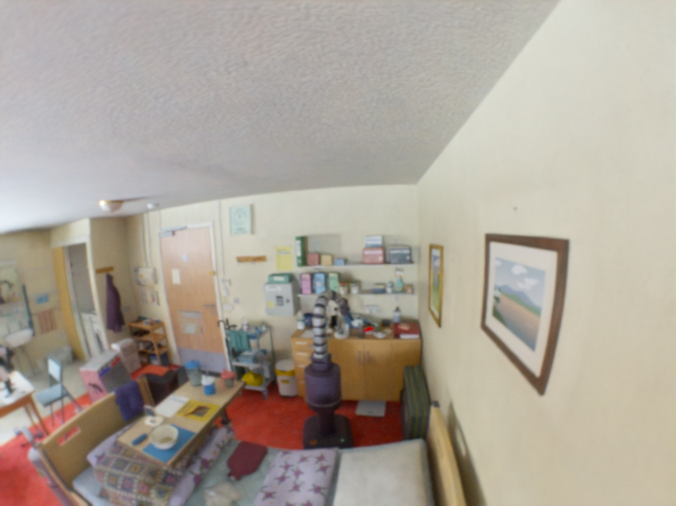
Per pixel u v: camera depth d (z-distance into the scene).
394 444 1.249
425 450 1.160
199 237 3.150
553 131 0.410
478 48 0.464
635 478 0.145
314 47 0.507
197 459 1.116
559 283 0.431
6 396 0.943
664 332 0.174
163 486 0.862
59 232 2.825
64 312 3.077
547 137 0.437
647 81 0.140
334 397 1.921
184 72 0.514
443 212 1.556
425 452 1.141
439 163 1.549
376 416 2.500
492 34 0.398
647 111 0.162
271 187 2.525
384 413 2.539
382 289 2.706
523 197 0.594
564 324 0.426
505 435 0.617
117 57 0.358
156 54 0.405
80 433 0.944
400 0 0.342
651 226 0.202
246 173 1.824
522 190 0.594
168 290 3.361
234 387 1.530
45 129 0.483
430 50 0.506
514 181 0.633
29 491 0.677
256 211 2.979
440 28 0.415
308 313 3.004
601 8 0.150
